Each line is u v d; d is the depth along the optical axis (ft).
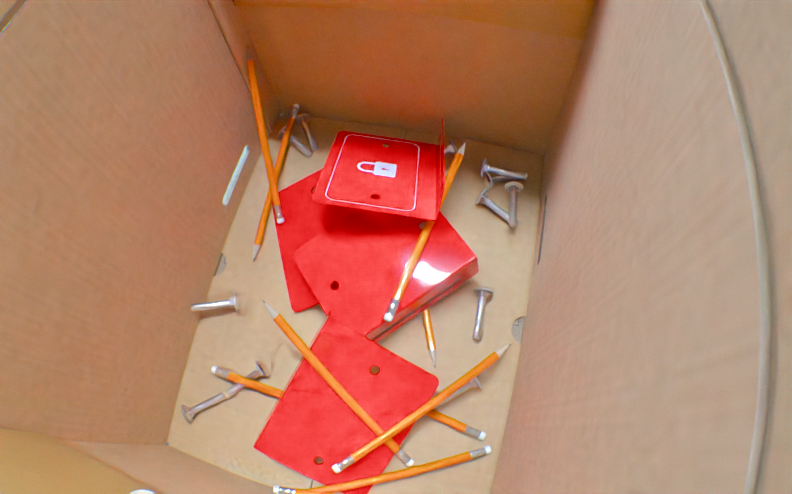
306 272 1.367
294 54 1.385
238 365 1.367
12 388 0.631
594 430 0.545
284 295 1.445
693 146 0.401
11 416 0.621
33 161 0.640
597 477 0.480
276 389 1.288
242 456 1.259
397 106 1.553
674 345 0.383
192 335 1.395
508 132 1.542
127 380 1.056
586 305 0.736
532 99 1.351
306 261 1.381
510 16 1.035
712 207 0.349
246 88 1.425
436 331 1.381
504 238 1.479
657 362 0.412
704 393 0.303
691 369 0.337
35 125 0.621
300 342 1.152
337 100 1.588
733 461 0.231
